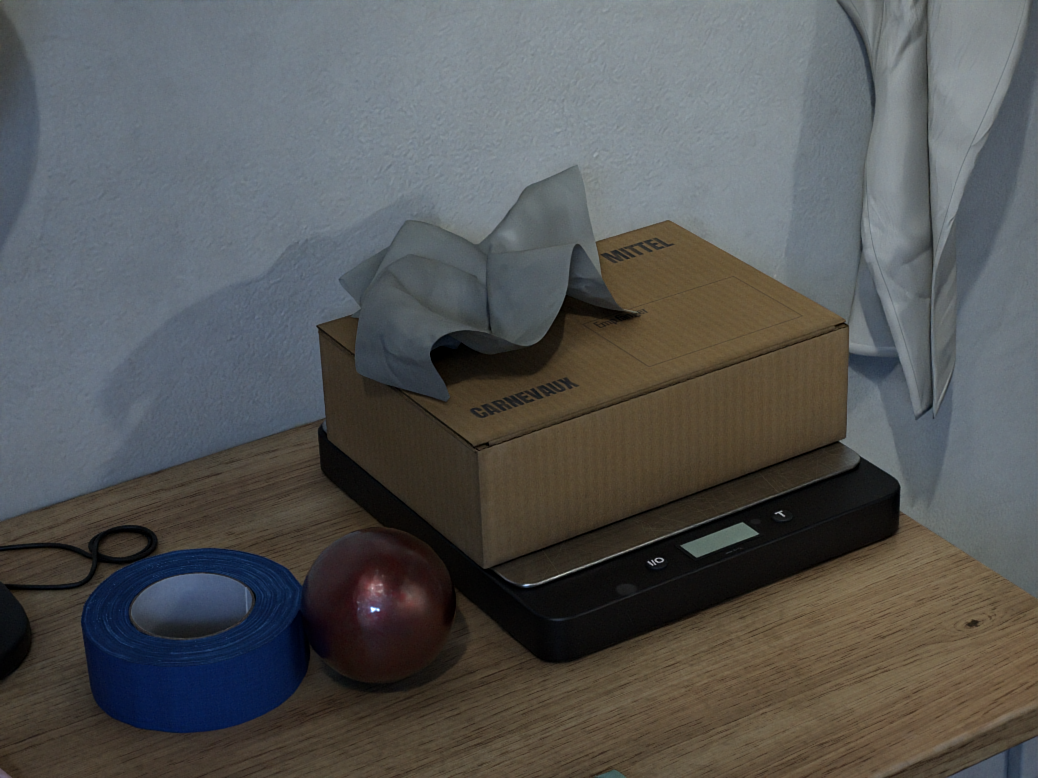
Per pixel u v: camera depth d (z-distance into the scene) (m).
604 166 1.970
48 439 1.788
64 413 1.787
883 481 1.704
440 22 1.833
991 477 2.375
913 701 1.532
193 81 1.740
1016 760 1.585
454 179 1.895
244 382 1.862
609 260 1.814
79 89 1.694
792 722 1.517
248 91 1.767
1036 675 1.551
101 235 1.748
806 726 1.513
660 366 1.659
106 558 1.710
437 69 1.848
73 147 1.709
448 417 1.607
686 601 1.617
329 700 1.557
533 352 1.686
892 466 2.292
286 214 1.825
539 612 1.573
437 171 1.884
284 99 1.786
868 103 2.099
